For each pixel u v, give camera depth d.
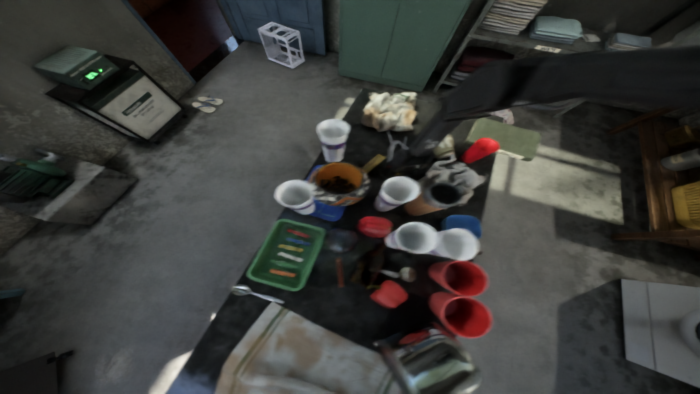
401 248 0.415
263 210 1.345
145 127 1.423
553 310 1.124
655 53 0.120
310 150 1.540
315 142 1.571
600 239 1.285
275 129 1.619
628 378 1.007
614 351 1.051
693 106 0.113
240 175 1.449
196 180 1.431
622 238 1.234
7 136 1.050
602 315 1.116
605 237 1.290
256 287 0.500
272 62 1.945
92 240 1.258
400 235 0.544
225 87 1.805
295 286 0.481
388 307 0.441
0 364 1.011
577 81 0.153
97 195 1.249
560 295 1.154
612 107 1.743
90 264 1.202
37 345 1.043
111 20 1.195
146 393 0.971
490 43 1.569
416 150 0.416
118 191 1.346
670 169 1.284
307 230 0.554
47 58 1.025
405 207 0.571
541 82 0.176
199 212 1.336
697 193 1.218
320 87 1.814
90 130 1.327
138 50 1.365
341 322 0.472
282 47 2.038
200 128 1.617
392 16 1.308
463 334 0.388
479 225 0.522
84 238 1.263
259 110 1.698
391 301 0.420
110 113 1.219
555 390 0.987
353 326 0.469
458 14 1.201
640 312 1.051
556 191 1.418
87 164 1.227
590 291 1.164
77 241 1.255
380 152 0.663
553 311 1.122
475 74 0.219
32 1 0.947
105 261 1.209
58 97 1.070
